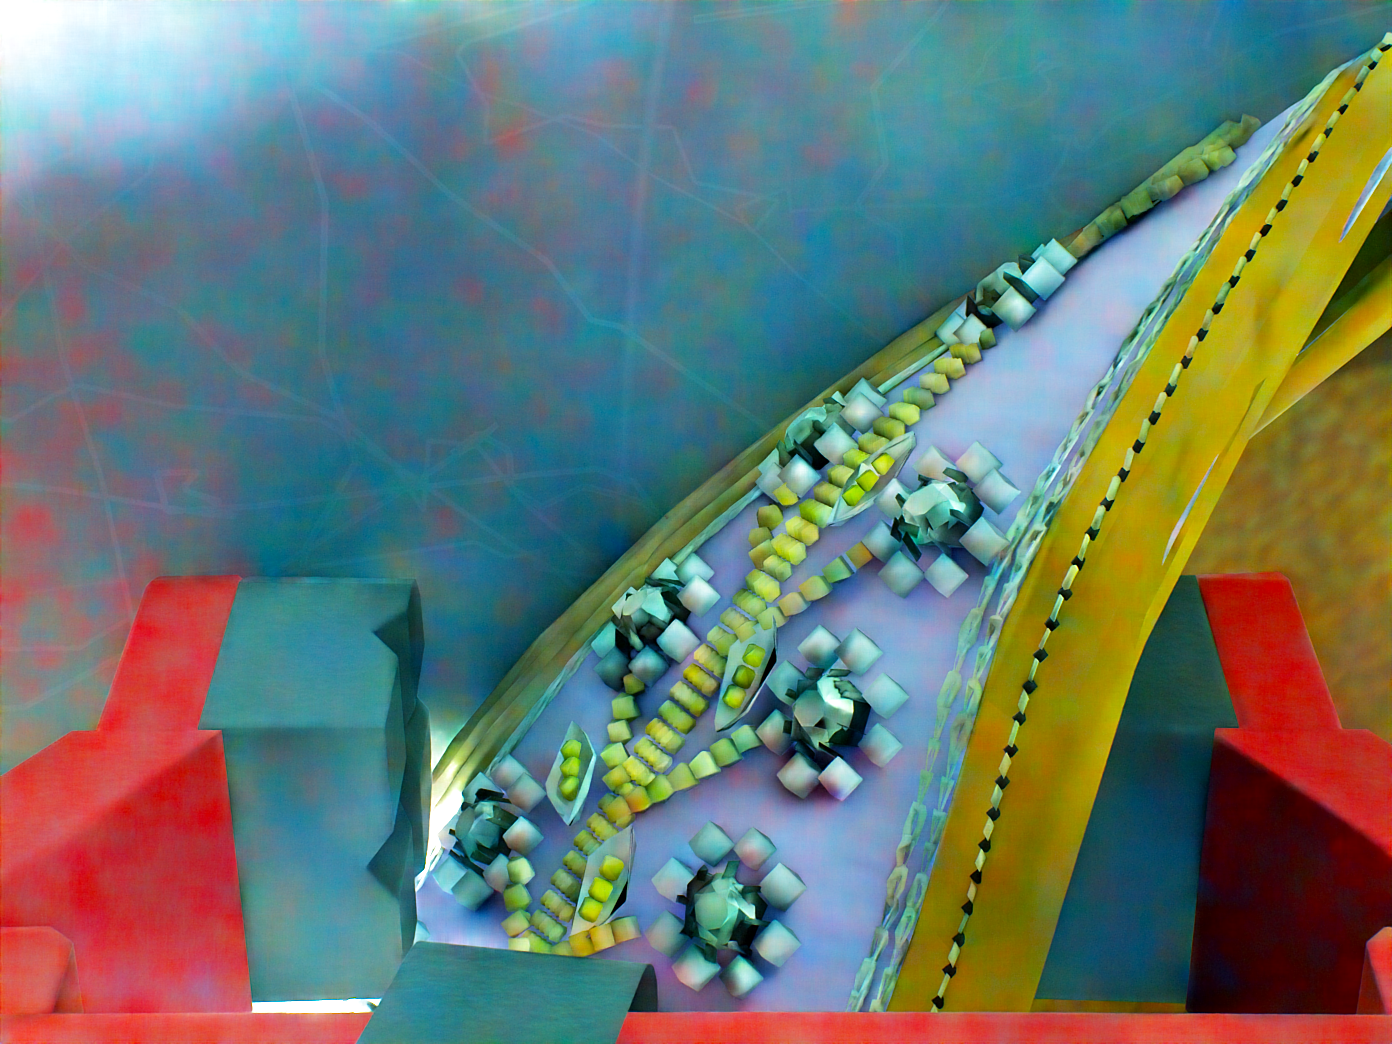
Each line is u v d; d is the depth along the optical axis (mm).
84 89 147
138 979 136
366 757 138
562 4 151
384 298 155
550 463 161
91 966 132
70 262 150
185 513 157
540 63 152
